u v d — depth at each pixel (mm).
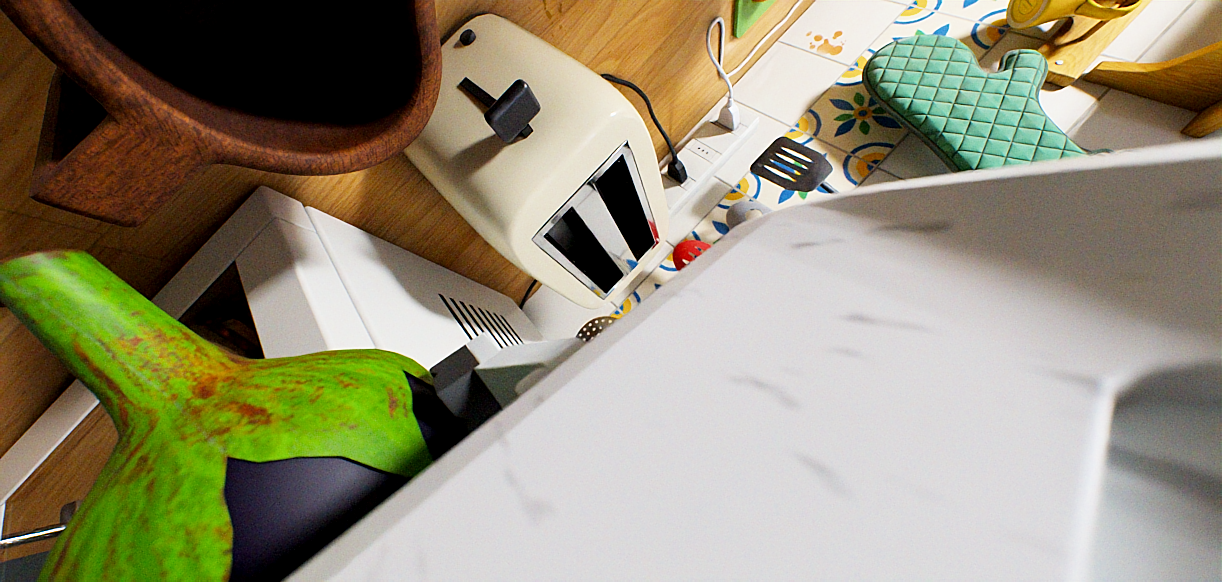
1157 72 411
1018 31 504
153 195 117
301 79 204
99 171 106
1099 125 439
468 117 237
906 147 506
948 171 479
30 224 203
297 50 214
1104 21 434
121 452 53
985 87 433
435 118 248
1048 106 464
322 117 167
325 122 163
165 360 60
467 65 254
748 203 484
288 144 139
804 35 618
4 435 258
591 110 214
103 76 95
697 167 573
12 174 188
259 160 128
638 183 286
